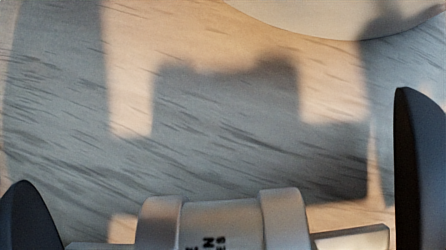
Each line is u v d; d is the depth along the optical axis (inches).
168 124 3.22
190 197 3.23
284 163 3.19
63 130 3.25
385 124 3.15
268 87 3.18
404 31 3.12
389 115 3.15
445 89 3.12
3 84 3.26
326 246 2.55
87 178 3.25
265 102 3.18
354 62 3.15
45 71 3.24
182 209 2.54
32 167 3.27
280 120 3.18
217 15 3.18
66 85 3.24
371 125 3.16
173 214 2.40
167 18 3.19
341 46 3.15
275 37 3.17
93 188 3.26
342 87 3.16
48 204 3.28
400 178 2.97
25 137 3.27
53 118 3.25
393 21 2.40
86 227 3.27
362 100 3.15
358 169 3.17
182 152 3.22
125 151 3.24
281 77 3.17
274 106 3.18
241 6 2.98
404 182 2.93
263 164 3.20
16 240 2.60
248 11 3.02
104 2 3.21
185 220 2.42
